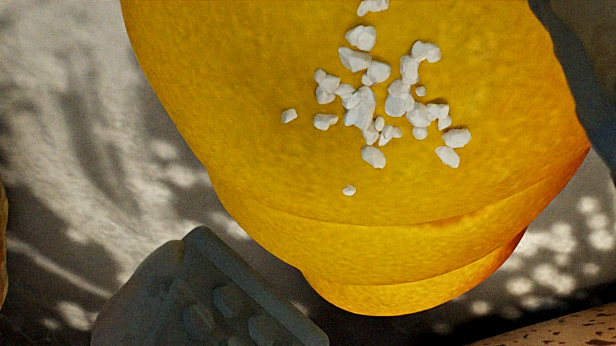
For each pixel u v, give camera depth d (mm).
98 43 133
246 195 103
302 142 89
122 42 134
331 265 116
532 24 79
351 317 192
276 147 91
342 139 86
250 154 94
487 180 93
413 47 77
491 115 84
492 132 86
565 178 112
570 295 193
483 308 194
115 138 147
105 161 151
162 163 153
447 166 89
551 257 182
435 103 82
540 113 86
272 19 78
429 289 126
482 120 84
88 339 189
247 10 78
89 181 155
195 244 69
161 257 69
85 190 155
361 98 80
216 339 65
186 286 66
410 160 88
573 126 91
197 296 66
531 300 192
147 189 156
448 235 107
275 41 79
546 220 173
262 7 78
